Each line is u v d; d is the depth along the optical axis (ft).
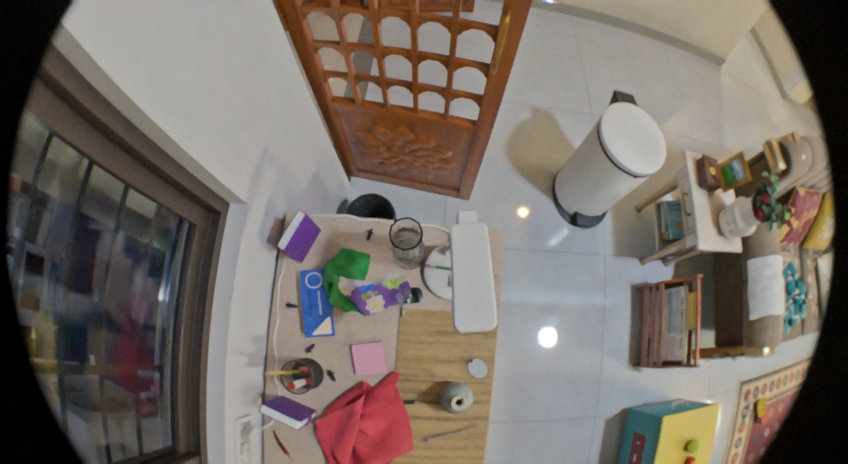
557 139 6.139
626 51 6.835
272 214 2.986
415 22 2.534
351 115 4.134
